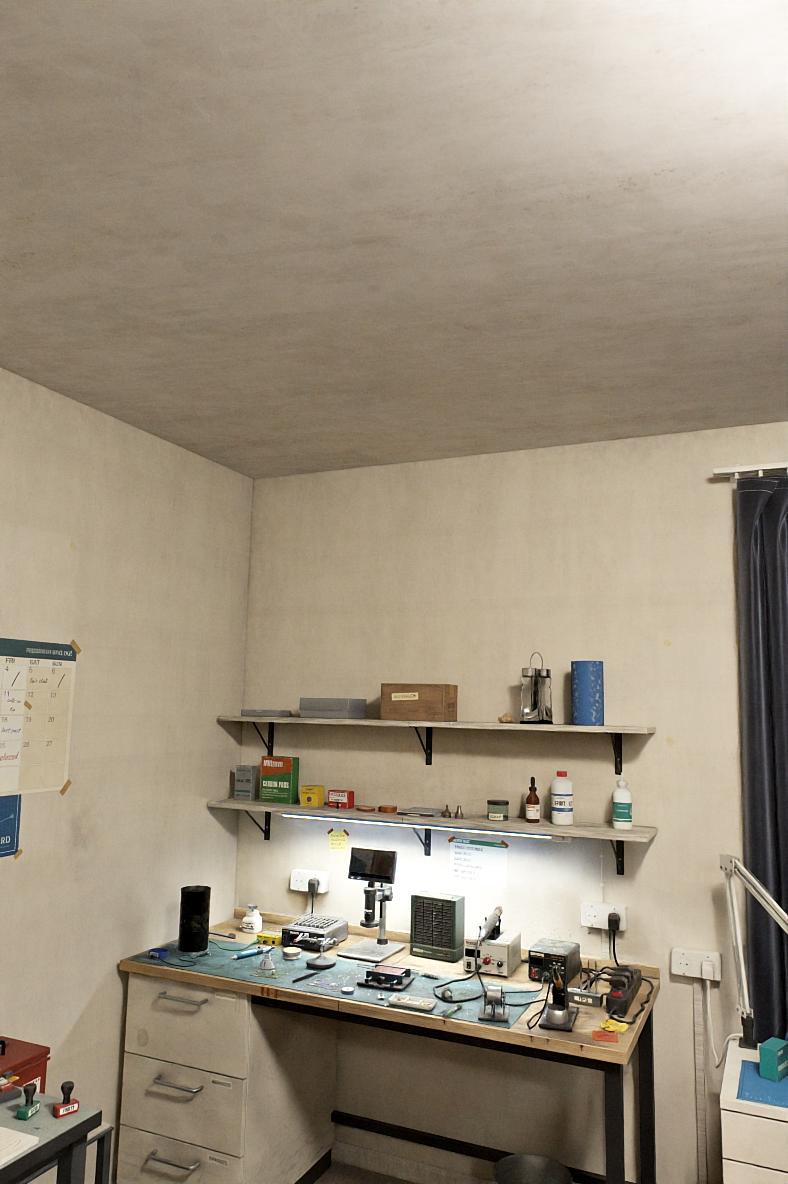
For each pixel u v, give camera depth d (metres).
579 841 2.834
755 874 2.491
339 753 3.244
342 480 3.402
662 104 1.322
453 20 1.168
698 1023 2.602
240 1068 2.530
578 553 2.966
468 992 2.487
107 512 2.792
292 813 3.034
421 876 3.044
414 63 1.248
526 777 2.936
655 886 2.718
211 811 3.235
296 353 2.289
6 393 2.441
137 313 2.071
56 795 2.550
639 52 1.218
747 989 2.572
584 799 2.845
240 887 3.344
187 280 1.904
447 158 1.462
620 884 2.762
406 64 1.250
